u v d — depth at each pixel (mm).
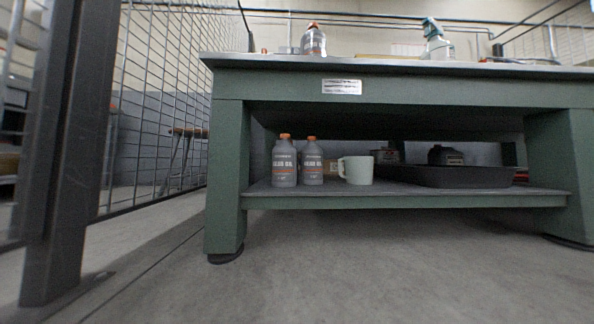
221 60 330
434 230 475
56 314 214
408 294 249
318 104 377
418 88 374
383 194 359
